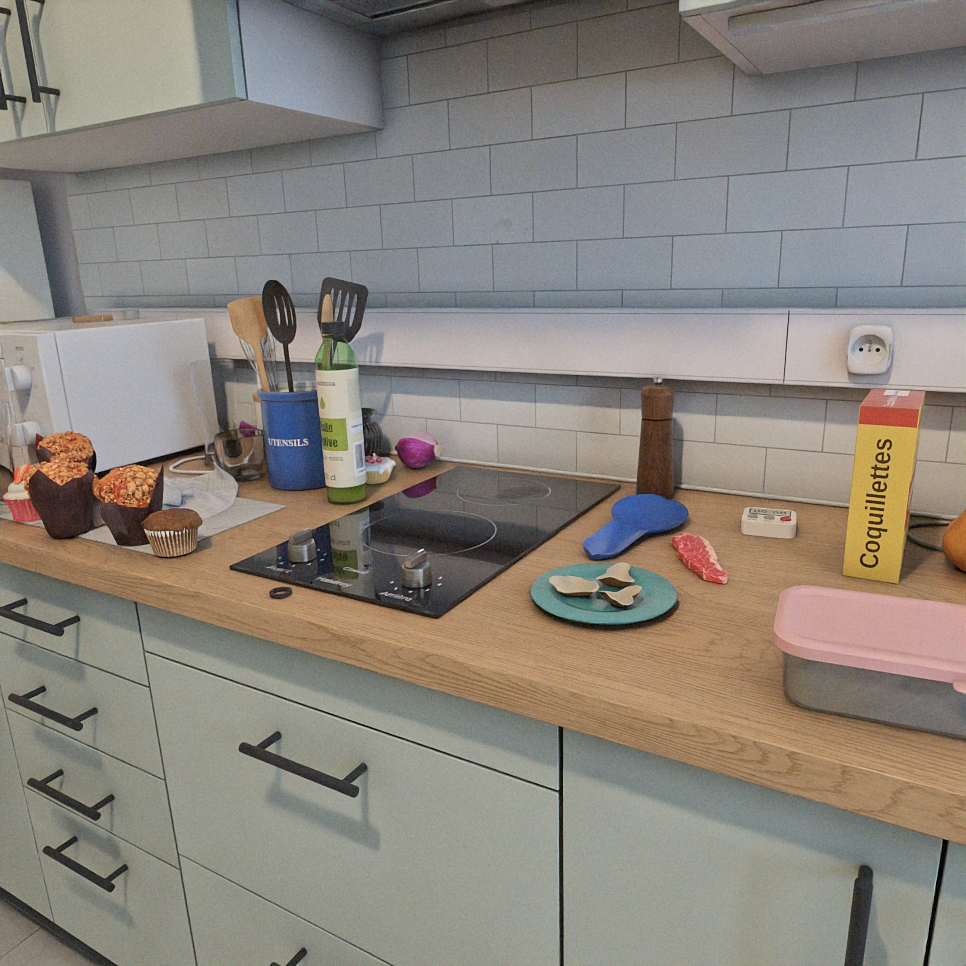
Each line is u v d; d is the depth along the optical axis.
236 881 1.033
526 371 1.228
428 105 1.252
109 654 1.051
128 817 1.140
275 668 0.877
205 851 1.054
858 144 0.967
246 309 1.187
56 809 1.256
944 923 0.560
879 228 0.978
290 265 1.484
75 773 1.190
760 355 1.042
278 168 1.439
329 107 1.188
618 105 1.101
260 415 1.371
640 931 0.705
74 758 1.179
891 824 0.561
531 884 0.759
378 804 0.846
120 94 1.147
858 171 0.974
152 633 0.985
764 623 0.745
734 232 1.066
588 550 0.926
